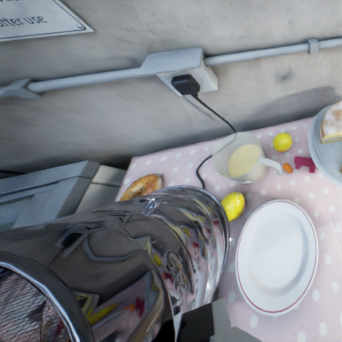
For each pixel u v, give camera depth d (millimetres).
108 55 274
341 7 315
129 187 418
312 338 293
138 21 247
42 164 458
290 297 283
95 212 72
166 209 91
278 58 375
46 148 412
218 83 388
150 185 423
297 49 342
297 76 442
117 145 478
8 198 367
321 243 375
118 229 62
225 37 302
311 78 464
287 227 351
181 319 54
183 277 68
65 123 364
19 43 231
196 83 311
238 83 405
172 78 300
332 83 511
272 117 583
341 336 295
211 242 103
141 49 281
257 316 308
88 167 415
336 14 324
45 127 359
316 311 312
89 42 252
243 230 339
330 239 379
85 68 281
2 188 374
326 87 520
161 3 237
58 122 357
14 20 208
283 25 313
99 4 220
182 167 480
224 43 311
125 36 258
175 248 72
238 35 306
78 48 255
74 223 57
